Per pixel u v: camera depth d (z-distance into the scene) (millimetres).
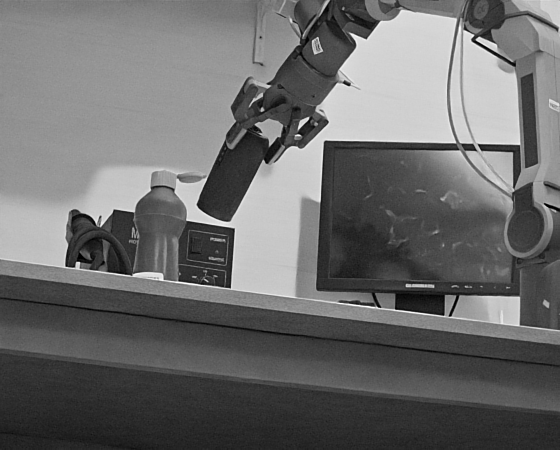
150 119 2472
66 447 2230
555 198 1512
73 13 2487
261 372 1390
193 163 2472
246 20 2577
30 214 2366
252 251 2458
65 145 2416
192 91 2509
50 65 2448
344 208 2420
